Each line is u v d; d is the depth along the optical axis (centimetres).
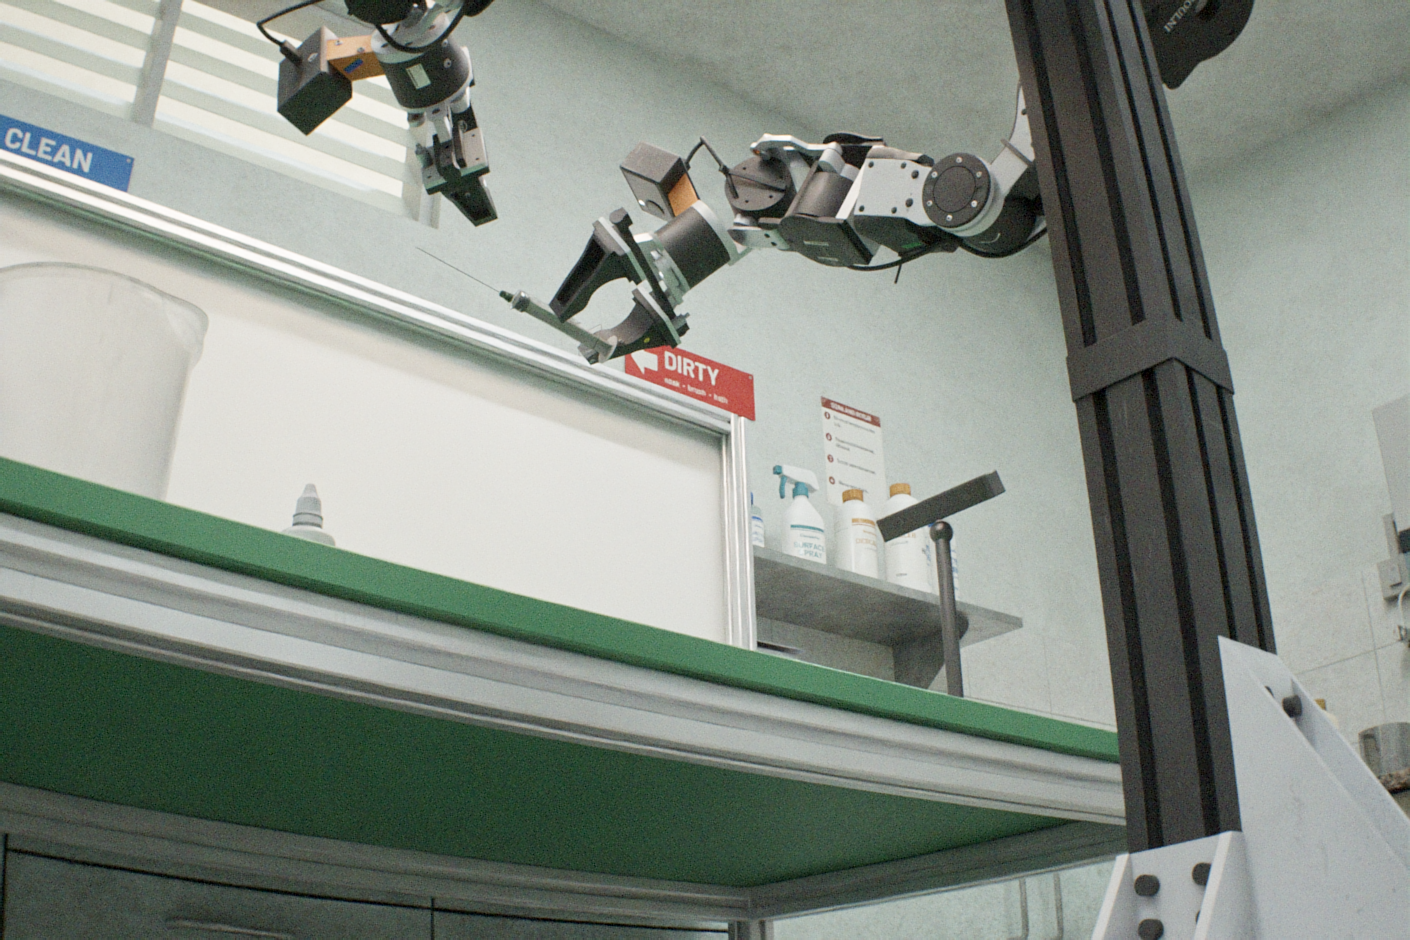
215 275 153.7
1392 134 332.2
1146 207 71.8
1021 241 105.2
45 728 97.2
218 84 420.9
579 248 293.4
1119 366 70.1
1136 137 75.4
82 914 130.6
